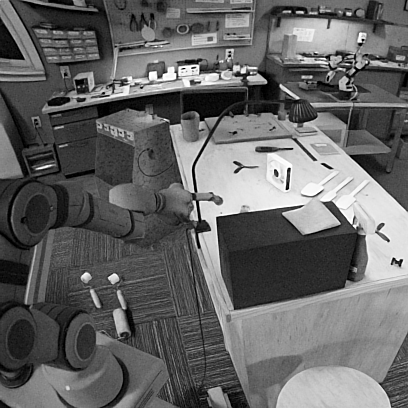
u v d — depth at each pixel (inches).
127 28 97.93
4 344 14.98
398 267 46.14
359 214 38.40
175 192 36.94
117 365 28.16
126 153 80.32
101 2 90.53
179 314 78.39
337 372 46.38
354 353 59.03
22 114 103.72
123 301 75.36
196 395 65.75
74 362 22.15
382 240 49.58
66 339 21.31
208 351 72.92
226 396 66.31
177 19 102.27
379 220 52.78
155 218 89.42
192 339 74.38
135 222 31.74
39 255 84.84
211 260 43.23
